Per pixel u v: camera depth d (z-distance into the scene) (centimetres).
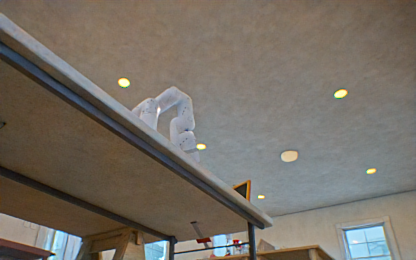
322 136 488.2
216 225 184.7
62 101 90.1
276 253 284.0
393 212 646.8
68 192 151.0
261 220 173.0
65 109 93.4
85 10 313.8
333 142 501.3
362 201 694.4
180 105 149.6
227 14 310.2
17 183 154.4
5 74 81.2
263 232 821.9
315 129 473.0
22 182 135.8
